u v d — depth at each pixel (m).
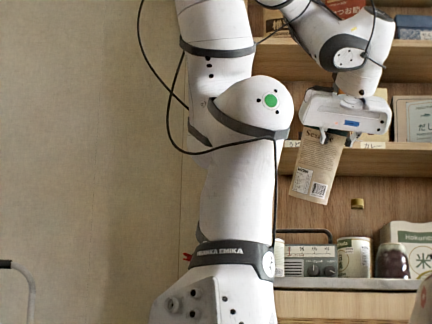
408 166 2.344
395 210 2.421
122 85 2.546
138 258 2.404
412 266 2.245
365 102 1.903
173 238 2.418
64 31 2.597
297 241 2.401
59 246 2.417
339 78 1.866
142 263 2.400
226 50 1.353
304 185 1.968
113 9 2.615
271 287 1.291
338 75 1.871
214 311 1.231
